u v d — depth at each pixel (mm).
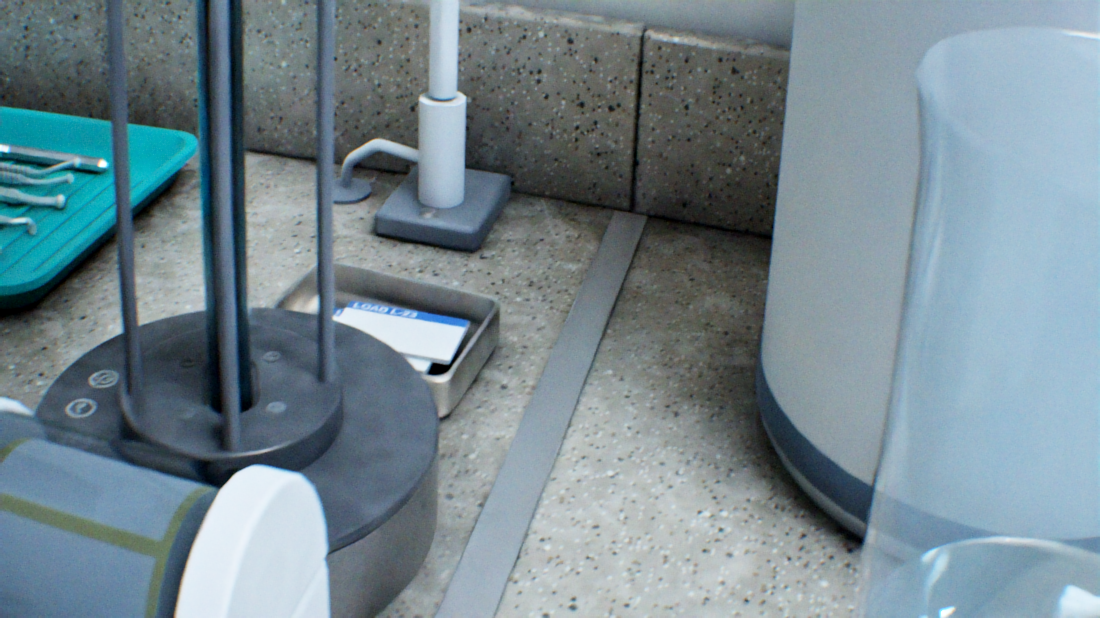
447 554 468
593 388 572
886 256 445
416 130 750
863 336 461
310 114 763
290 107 765
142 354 496
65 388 470
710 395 572
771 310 528
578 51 709
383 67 741
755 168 704
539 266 670
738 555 476
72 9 780
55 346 573
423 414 477
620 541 480
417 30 728
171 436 429
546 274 663
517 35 714
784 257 507
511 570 460
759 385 543
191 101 781
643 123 712
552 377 574
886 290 448
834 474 484
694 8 704
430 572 458
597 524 488
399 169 761
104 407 462
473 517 487
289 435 436
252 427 438
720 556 475
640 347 605
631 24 706
